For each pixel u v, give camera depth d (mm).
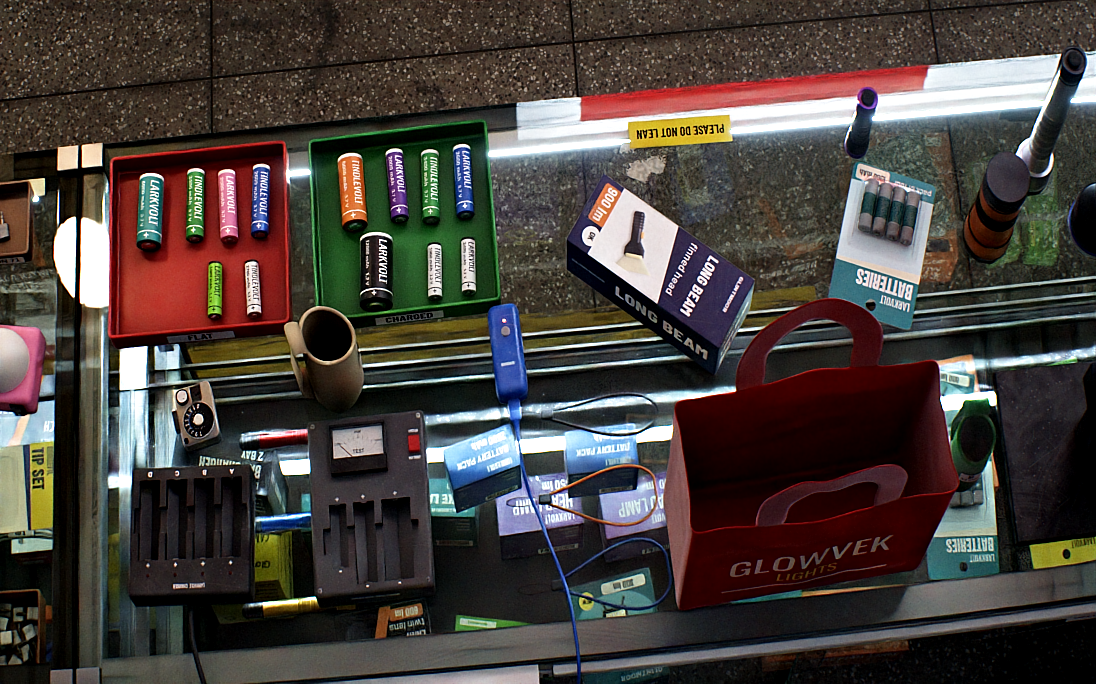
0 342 1944
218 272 2011
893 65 3124
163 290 2021
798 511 1901
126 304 2019
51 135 3173
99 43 3226
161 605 1904
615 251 1942
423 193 2025
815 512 1900
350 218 2008
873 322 1663
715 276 1927
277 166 2062
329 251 2025
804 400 1759
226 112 3167
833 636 1874
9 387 1956
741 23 3166
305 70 3184
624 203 1959
